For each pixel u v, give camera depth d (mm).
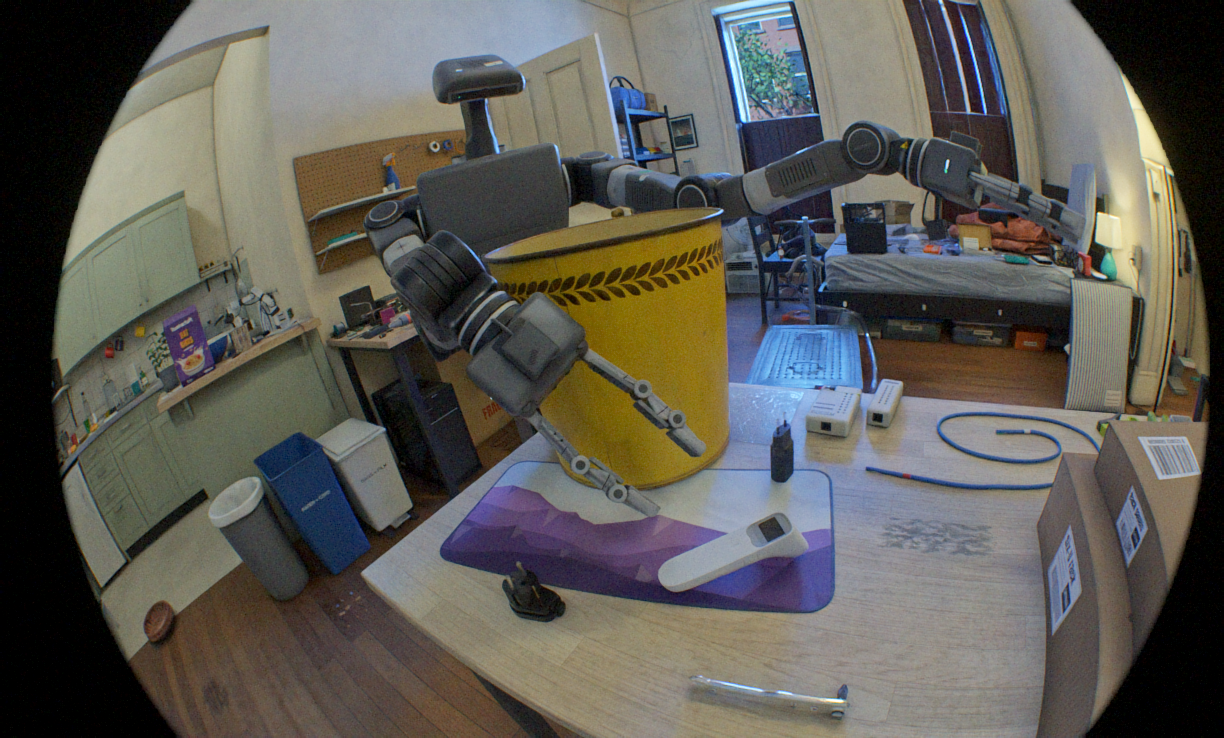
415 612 420
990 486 409
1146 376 1167
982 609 284
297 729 786
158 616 1045
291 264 1778
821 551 413
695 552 417
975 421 532
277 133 1471
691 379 521
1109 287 1229
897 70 2791
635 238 427
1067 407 1468
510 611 415
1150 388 1155
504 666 351
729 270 4088
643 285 453
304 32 1382
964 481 438
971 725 191
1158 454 166
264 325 2266
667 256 450
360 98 1809
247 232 2119
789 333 2493
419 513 1830
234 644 1059
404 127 2086
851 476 507
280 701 871
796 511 476
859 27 2756
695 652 342
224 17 898
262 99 1424
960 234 2293
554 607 398
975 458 466
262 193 1742
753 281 3974
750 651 330
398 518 1742
